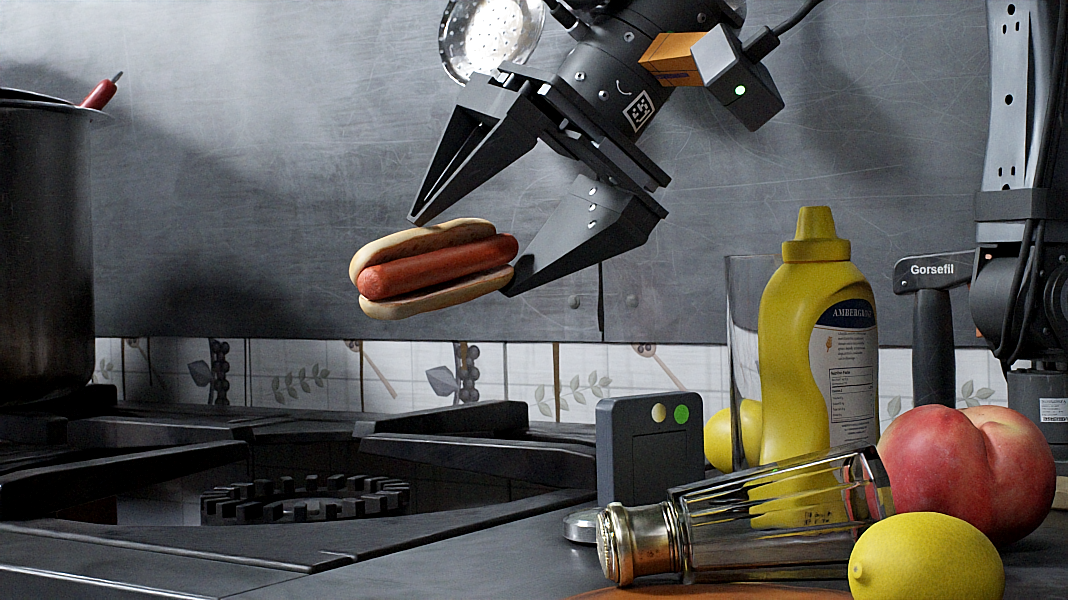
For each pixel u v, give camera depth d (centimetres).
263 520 114.9
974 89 127.5
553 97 83.5
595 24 87.4
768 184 139.1
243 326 181.1
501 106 83.1
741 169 140.7
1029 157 99.0
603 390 151.1
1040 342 99.1
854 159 134.1
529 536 89.6
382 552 85.7
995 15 102.0
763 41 78.1
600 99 85.3
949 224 129.2
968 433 78.2
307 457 175.8
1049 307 97.2
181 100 186.2
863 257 133.9
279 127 176.3
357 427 129.1
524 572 79.4
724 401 143.0
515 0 147.1
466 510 99.6
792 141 137.6
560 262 89.2
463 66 148.8
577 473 105.5
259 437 148.2
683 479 98.5
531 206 155.2
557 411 154.3
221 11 181.4
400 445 115.1
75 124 156.6
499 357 158.7
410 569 81.0
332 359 172.9
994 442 78.6
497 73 146.0
